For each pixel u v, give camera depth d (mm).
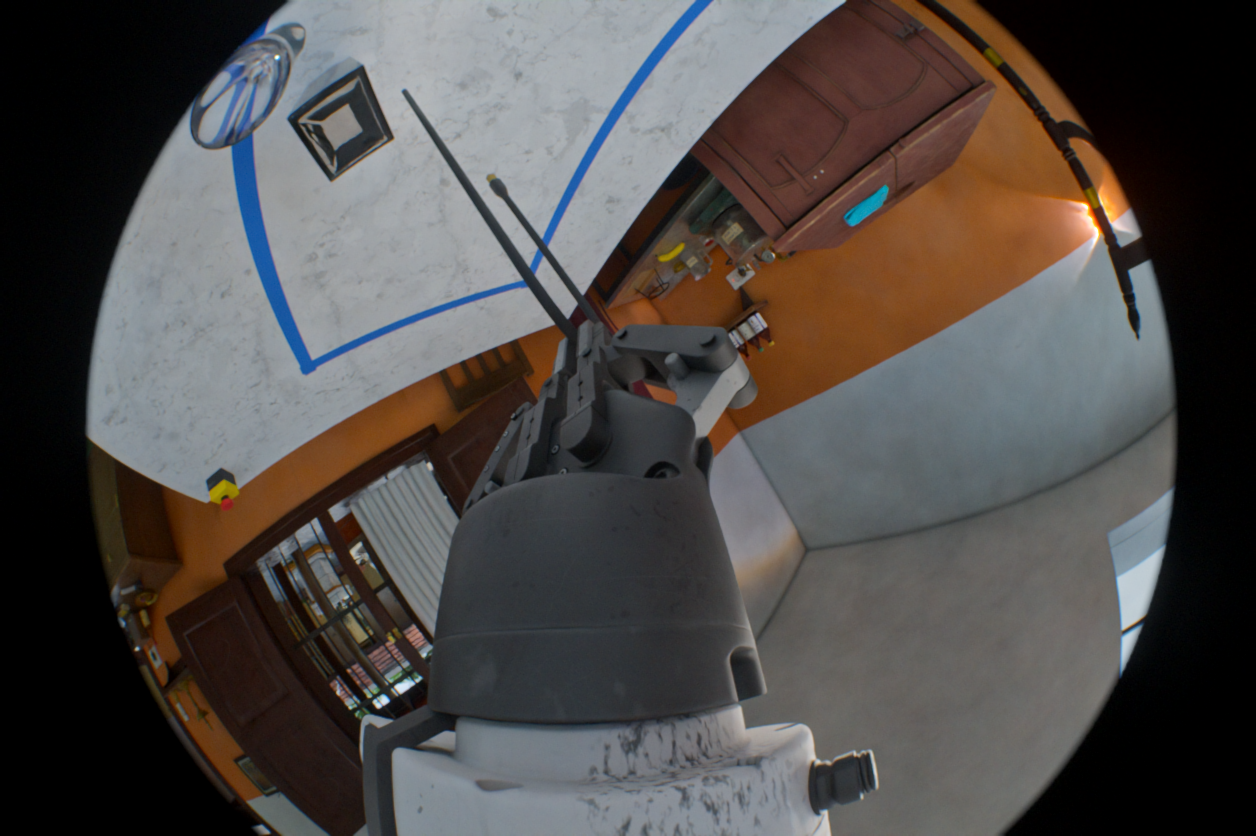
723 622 51
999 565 828
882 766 537
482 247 551
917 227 938
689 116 475
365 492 1109
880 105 316
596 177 549
